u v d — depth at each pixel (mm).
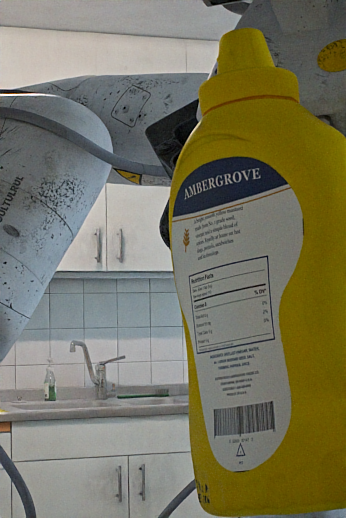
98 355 5140
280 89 469
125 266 4845
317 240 432
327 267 434
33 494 4412
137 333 5205
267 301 441
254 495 439
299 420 428
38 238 763
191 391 480
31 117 774
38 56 4786
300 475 425
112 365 5159
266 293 441
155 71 4951
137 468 4552
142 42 4939
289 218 438
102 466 4506
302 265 433
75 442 4477
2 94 840
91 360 5128
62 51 4821
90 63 4858
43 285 779
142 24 4754
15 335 770
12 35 4755
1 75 4730
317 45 540
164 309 5254
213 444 462
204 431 470
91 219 4808
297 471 426
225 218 458
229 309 455
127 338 5189
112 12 4561
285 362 434
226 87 468
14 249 752
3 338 765
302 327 430
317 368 426
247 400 446
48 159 772
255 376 443
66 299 5107
